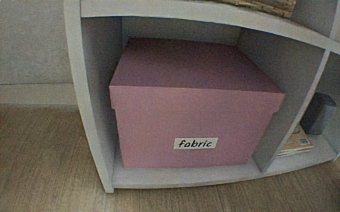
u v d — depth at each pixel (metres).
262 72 0.382
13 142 0.442
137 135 0.345
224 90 0.296
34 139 0.472
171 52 0.417
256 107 0.325
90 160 0.451
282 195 0.399
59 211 0.318
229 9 0.187
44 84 0.571
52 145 0.469
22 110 0.570
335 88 0.493
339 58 0.462
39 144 0.461
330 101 0.466
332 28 0.204
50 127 0.526
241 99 0.310
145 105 0.301
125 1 0.173
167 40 0.497
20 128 0.496
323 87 0.555
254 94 0.307
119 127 0.330
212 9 0.187
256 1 0.237
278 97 0.316
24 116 0.546
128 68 0.328
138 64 0.346
